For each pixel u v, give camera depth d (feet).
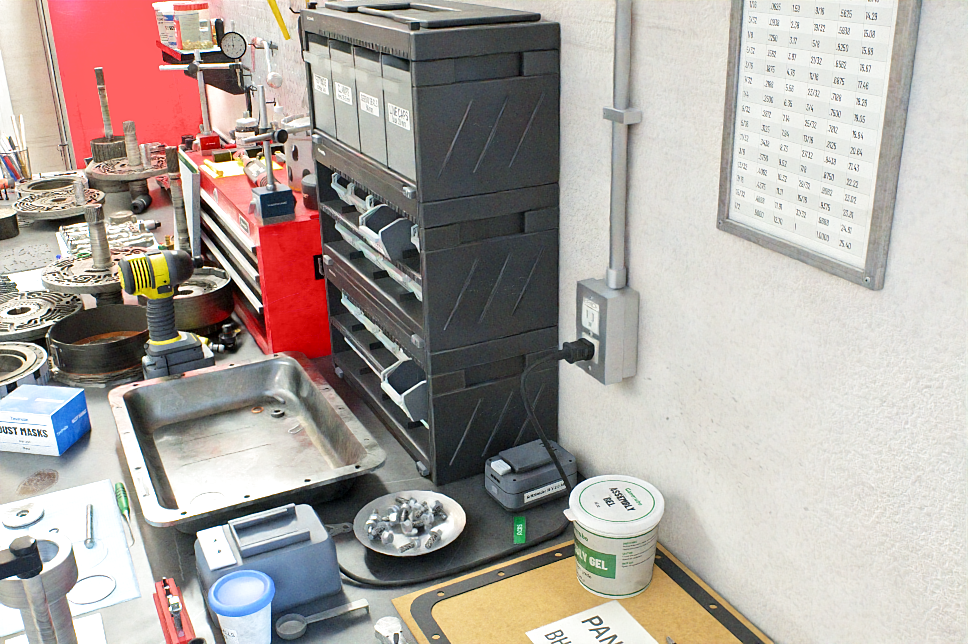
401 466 4.609
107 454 4.771
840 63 2.636
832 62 2.661
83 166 10.596
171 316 5.310
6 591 3.126
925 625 2.782
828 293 2.883
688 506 3.782
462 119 3.867
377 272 4.766
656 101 3.461
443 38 3.715
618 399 4.105
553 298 4.372
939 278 2.511
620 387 4.072
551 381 4.530
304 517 3.801
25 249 7.881
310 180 5.663
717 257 3.324
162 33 9.417
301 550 3.614
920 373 2.628
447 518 4.107
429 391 4.261
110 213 8.849
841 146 2.693
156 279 5.148
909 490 2.743
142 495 4.045
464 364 4.274
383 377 4.479
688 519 3.800
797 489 3.181
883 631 2.942
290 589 3.627
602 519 3.539
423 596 3.689
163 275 5.159
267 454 4.728
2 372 5.691
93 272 6.331
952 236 2.449
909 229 2.567
